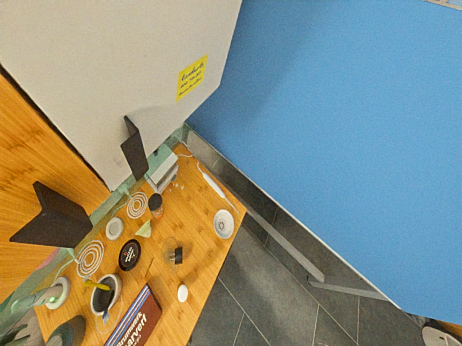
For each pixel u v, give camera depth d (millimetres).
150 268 602
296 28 445
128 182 686
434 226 460
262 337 986
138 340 476
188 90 325
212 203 756
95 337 497
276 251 1248
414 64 340
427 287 563
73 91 141
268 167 804
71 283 560
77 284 560
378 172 487
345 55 406
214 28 287
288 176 743
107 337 499
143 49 181
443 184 403
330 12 385
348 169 543
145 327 492
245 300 1073
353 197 580
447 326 1055
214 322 1003
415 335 1054
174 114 328
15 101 112
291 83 528
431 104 352
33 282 524
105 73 157
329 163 577
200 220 710
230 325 1002
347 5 362
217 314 1024
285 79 534
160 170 666
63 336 430
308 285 1149
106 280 565
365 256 676
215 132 963
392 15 328
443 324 1071
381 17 338
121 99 191
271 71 552
